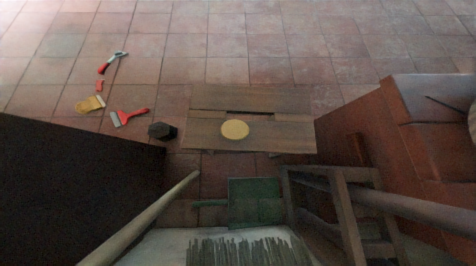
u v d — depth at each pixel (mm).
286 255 343
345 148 512
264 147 397
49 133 266
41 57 923
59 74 882
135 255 449
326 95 867
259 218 647
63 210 286
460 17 1121
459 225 181
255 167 723
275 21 1070
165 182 691
